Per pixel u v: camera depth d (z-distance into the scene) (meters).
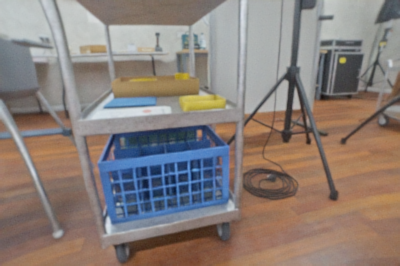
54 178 1.242
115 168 0.623
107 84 3.111
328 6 3.661
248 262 0.708
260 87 1.798
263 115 2.551
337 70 3.159
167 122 0.557
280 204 0.994
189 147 0.825
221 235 0.782
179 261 0.717
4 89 0.804
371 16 3.949
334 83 3.215
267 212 0.944
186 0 0.640
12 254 0.787
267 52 1.721
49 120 2.516
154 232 0.649
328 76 3.271
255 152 1.548
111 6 0.676
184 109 0.619
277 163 1.382
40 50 2.769
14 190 1.144
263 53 1.715
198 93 0.958
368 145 1.627
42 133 1.149
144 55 3.127
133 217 0.687
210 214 0.689
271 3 1.610
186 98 0.707
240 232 0.838
